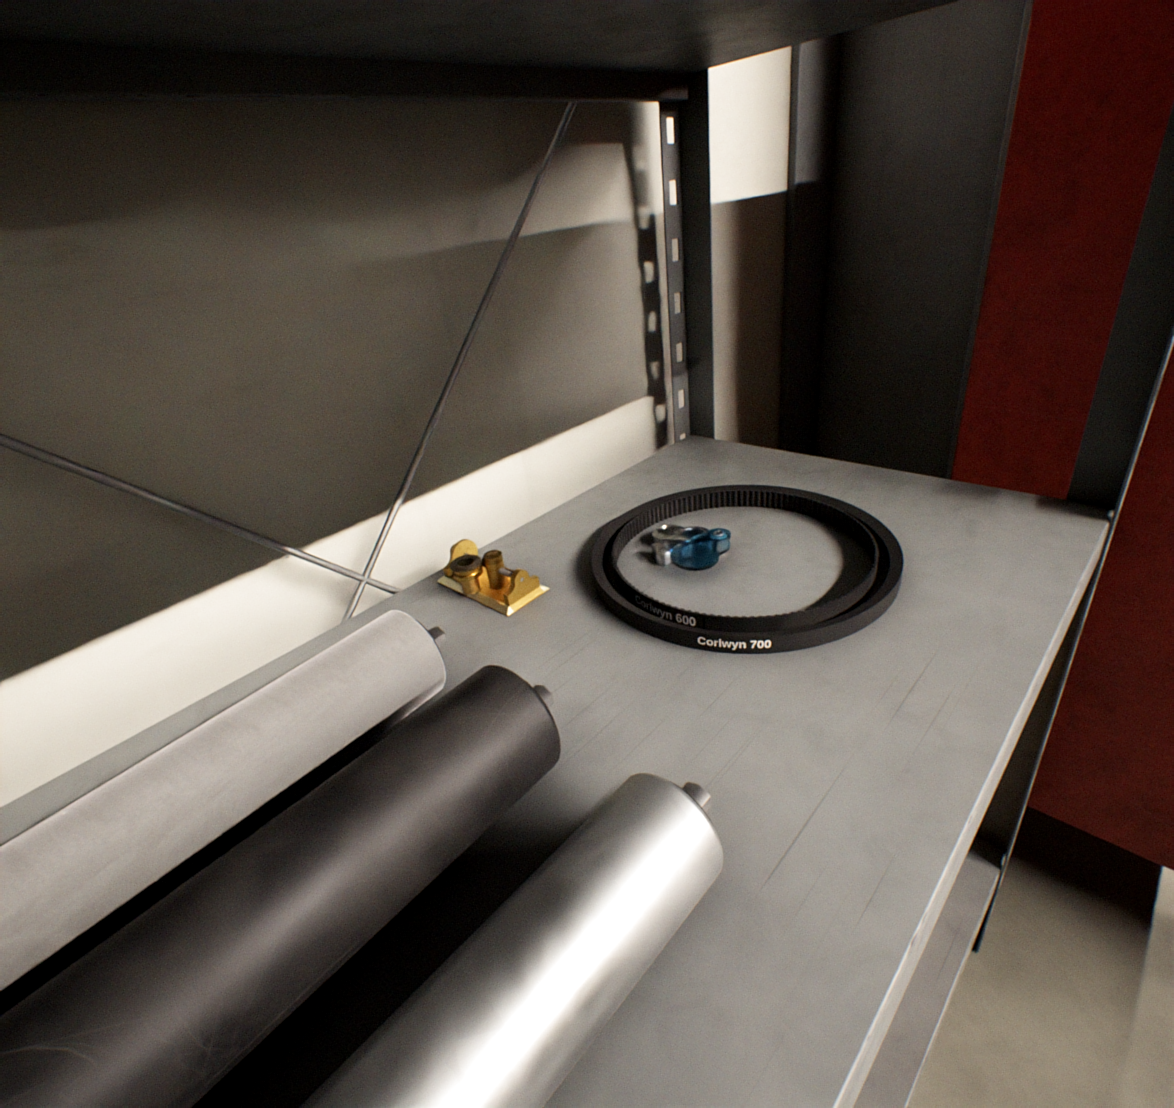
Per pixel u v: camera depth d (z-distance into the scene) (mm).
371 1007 235
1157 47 429
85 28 267
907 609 405
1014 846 836
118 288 352
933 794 286
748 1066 206
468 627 444
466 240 500
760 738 326
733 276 775
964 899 637
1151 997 674
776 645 380
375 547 479
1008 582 417
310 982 221
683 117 589
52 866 244
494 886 271
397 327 477
